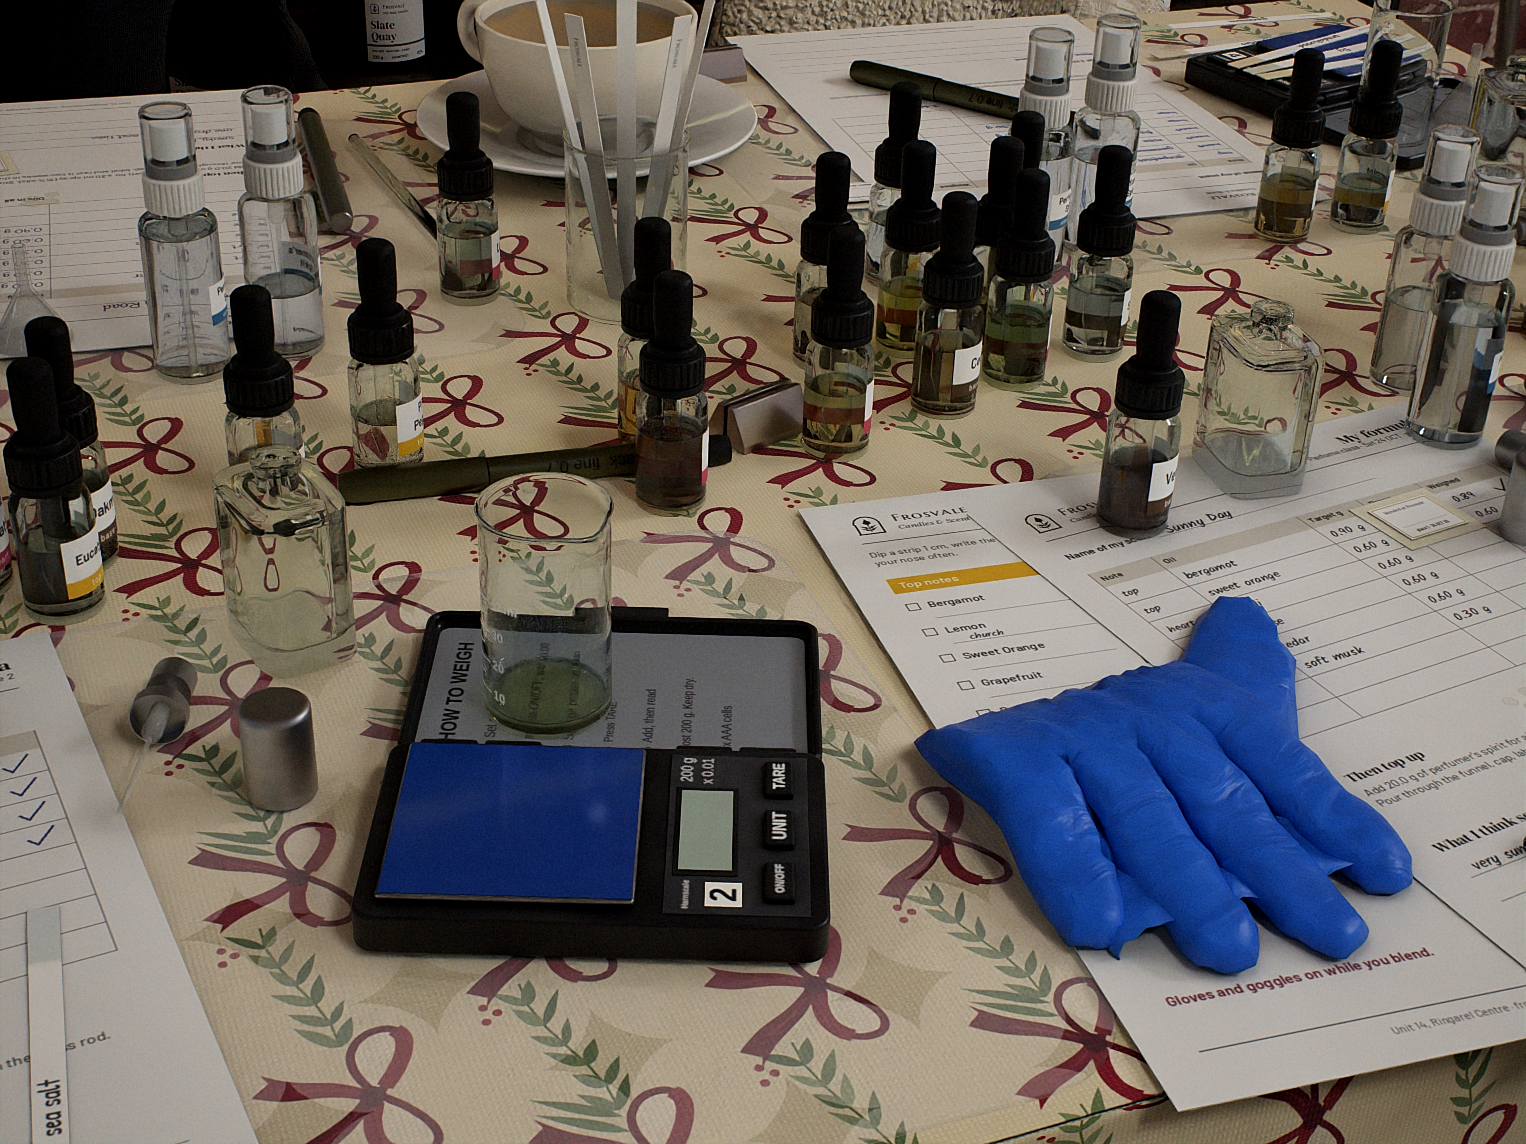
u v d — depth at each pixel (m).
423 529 0.740
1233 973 0.557
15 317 0.866
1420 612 0.710
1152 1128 0.532
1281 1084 0.523
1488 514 0.768
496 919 0.546
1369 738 0.647
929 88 1.121
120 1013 0.531
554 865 0.560
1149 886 0.570
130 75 1.545
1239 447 0.806
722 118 1.059
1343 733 0.649
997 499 0.766
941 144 1.072
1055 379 0.856
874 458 0.794
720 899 0.554
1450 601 0.716
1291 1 1.312
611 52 0.980
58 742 0.625
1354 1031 0.540
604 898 0.549
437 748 0.601
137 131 1.050
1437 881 0.591
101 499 0.698
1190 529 0.752
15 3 1.534
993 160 0.840
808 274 0.936
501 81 1.005
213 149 1.032
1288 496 0.774
